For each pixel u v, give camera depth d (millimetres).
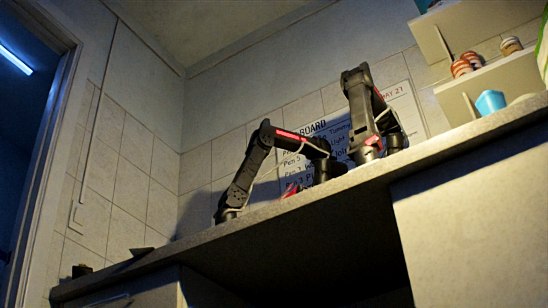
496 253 951
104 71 2320
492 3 1815
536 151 1009
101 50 2356
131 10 2687
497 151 1061
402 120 1972
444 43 1900
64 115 1961
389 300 1640
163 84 2745
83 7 2343
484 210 1011
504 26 1902
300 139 1758
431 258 1022
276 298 1634
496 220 985
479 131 1065
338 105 2217
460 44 1968
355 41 2371
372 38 2320
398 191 1148
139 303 1400
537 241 916
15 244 1612
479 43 1973
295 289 1589
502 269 928
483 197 1027
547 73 1153
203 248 1352
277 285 1557
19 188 3335
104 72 2316
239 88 2654
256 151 1614
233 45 2893
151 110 2551
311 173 2083
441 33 1921
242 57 2784
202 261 1409
